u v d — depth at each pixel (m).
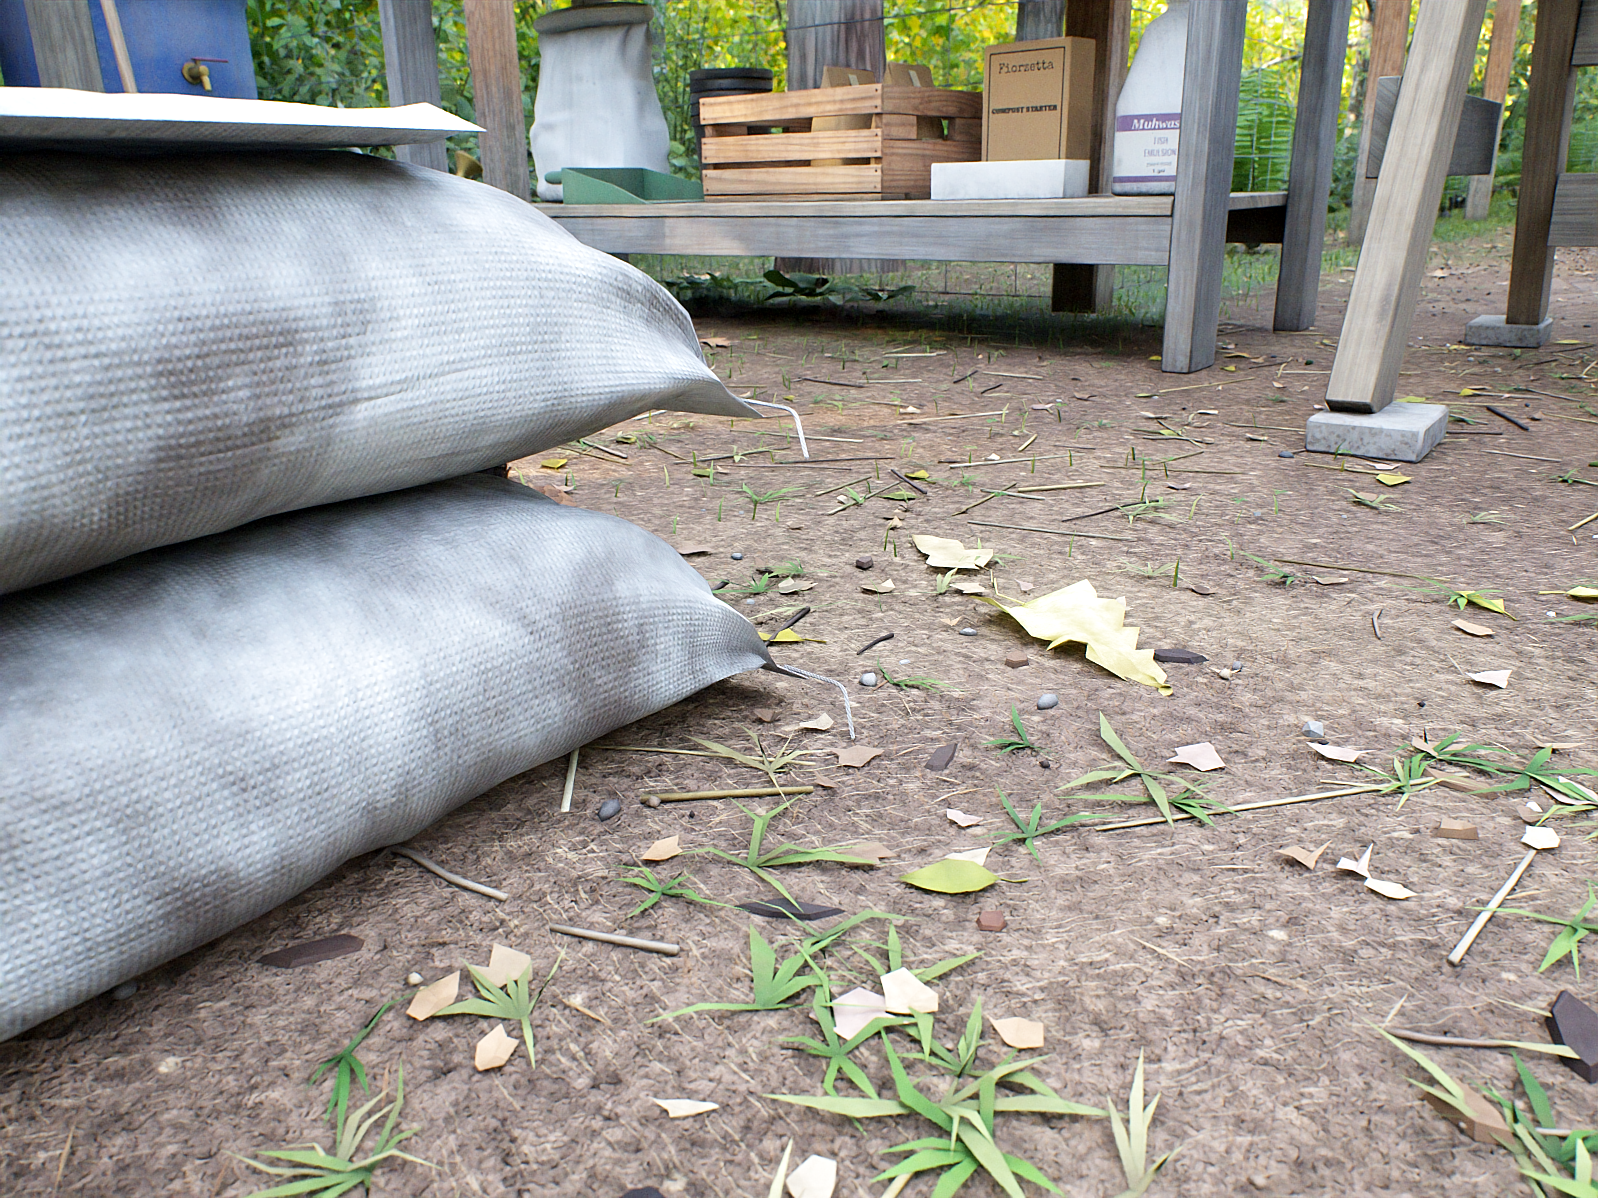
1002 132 1.823
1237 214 1.841
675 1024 0.337
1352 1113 0.300
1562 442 1.032
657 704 0.477
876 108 1.710
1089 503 0.869
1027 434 1.109
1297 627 0.623
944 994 0.347
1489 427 1.098
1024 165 1.635
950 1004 0.343
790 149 1.826
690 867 0.415
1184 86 1.340
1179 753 0.486
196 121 0.305
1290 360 1.518
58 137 0.302
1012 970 0.357
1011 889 0.398
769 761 0.489
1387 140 1.033
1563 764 0.474
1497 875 0.400
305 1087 0.316
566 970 0.361
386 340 0.363
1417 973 0.352
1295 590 0.678
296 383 0.338
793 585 0.698
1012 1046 0.326
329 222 0.355
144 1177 0.288
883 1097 0.308
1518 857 0.410
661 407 0.534
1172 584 0.692
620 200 1.905
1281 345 1.653
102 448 0.299
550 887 0.404
